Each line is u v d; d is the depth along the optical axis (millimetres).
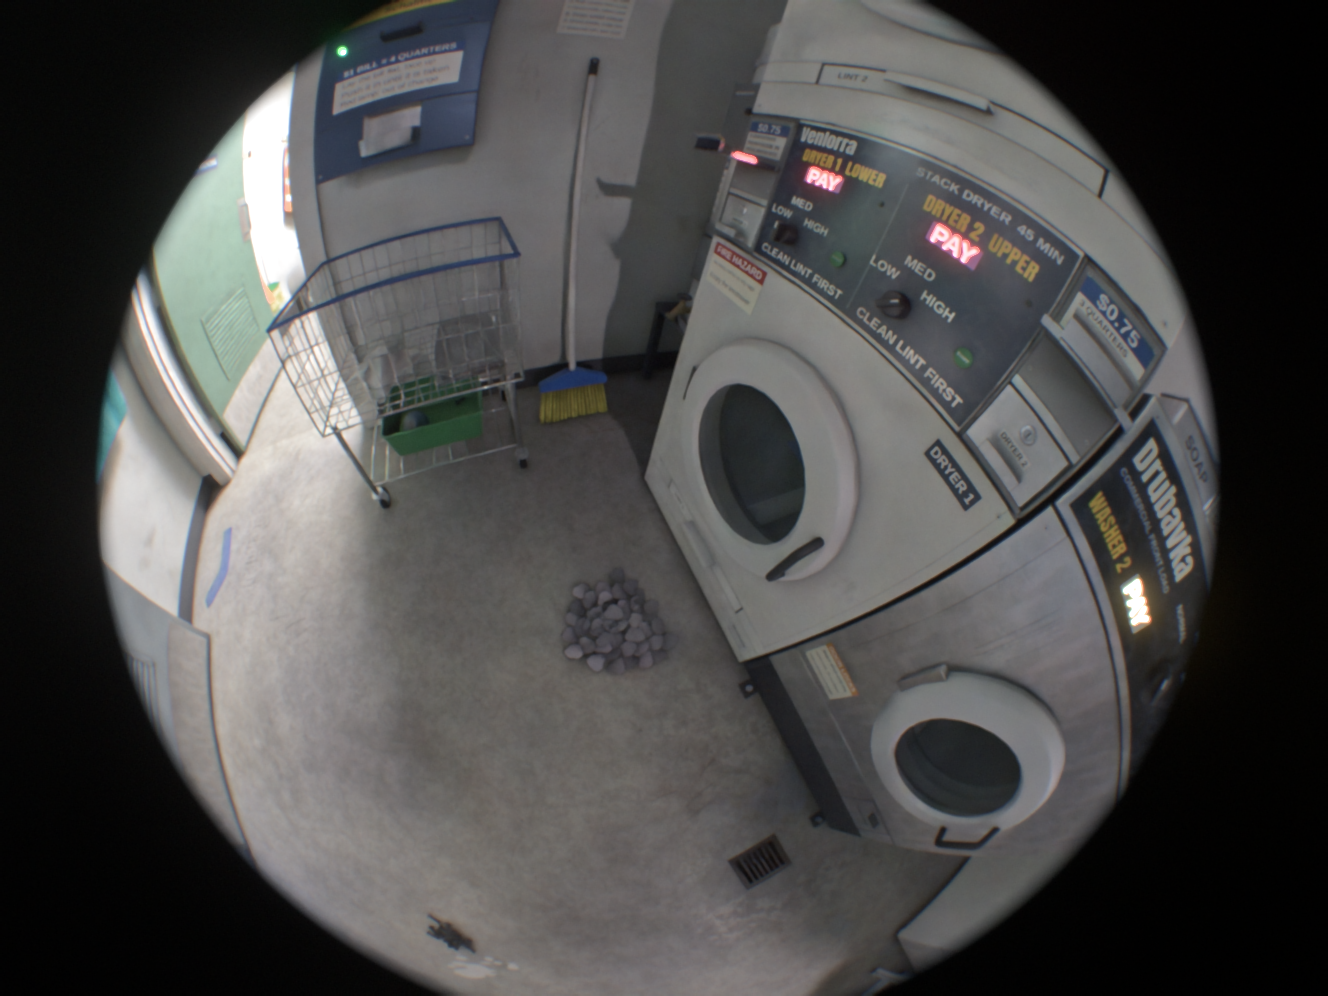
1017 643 243
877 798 456
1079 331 94
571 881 455
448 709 688
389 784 492
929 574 361
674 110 642
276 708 451
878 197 265
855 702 533
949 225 208
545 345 1291
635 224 999
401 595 831
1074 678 147
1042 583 218
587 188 821
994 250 176
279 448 959
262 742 342
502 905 343
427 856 385
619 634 908
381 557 875
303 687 546
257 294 799
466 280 916
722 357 607
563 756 692
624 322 1359
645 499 1204
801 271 426
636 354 1531
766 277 492
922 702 353
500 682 773
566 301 1166
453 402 1107
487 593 908
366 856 289
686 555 1060
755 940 321
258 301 828
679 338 1552
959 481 305
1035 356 183
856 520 469
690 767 726
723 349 600
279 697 480
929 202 213
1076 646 157
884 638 463
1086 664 136
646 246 1093
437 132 363
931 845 276
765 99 298
